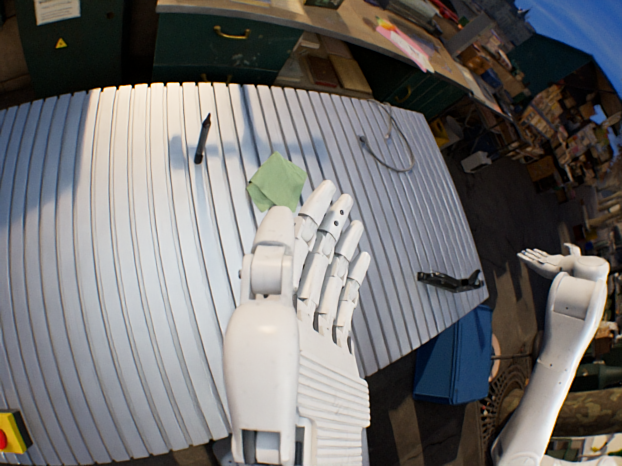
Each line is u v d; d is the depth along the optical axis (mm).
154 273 420
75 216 379
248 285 77
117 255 405
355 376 139
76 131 397
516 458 270
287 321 69
